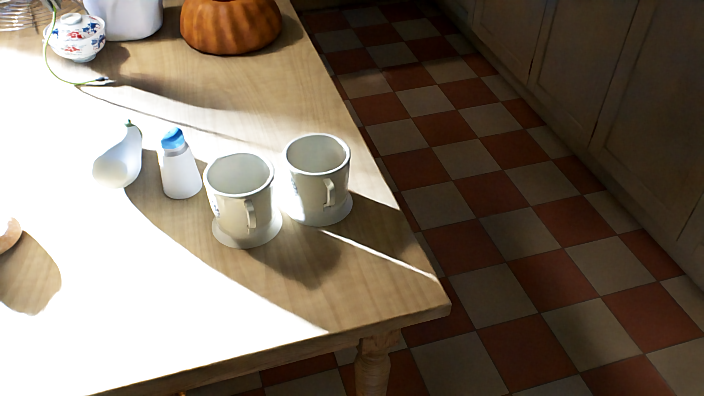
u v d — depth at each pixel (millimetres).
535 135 2336
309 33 2943
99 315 786
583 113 2080
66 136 1071
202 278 833
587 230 1958
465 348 1629
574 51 2061
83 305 798
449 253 1883
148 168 1007
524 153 2253
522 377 1565
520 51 2389
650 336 1659
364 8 3146
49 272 840
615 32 1840
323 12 3110
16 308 795
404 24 3014
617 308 1729
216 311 792
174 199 951
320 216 905
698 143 1626
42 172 998
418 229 1960
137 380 717
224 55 1283
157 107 1139
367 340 901
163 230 900
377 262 855
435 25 3007
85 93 1173
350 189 969
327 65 2720
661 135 1750
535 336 1658
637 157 1865
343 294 813
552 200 2063
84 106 1141
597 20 1918
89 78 1214
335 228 904
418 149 2270
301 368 1583
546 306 1733
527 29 2311
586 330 1673
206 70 1238
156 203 944
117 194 959
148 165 1012
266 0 1296
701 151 1613
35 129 1086
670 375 1571
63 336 763
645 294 1766
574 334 1663
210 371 739
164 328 772
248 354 744
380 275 837
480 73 2672
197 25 1256
